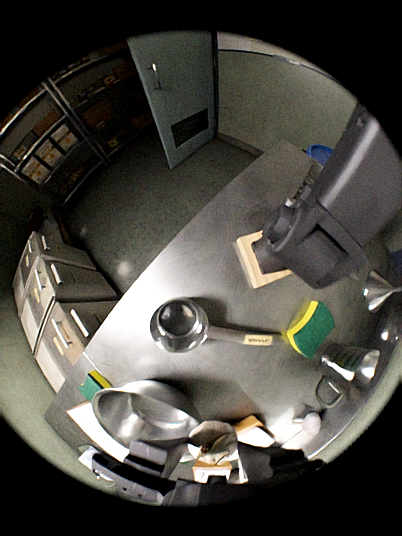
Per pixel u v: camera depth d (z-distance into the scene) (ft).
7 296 1.567
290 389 0.538
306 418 0.400
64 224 4.276
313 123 1.449
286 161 0.801
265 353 0.619
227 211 0.777
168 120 2.481
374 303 0.454
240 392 0.590
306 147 2.271
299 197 0.298
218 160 4.159
